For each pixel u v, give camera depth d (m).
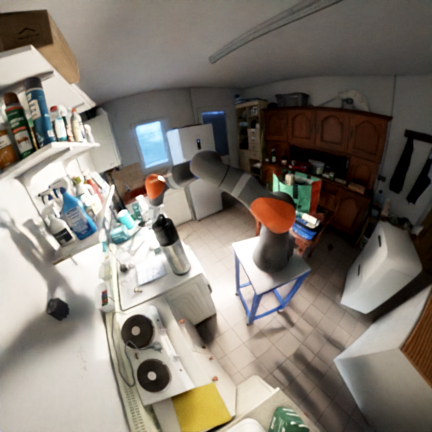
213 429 0.154
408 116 0.532
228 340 1.023
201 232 2.442
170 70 1.235
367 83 0.763
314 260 1.598
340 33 0.332
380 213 1.190
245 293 1.437
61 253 0.387
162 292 0.727
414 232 0.703
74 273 0.483
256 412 0.183
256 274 0.760
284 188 1.088
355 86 0.927
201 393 0.273
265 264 0.771
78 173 0.917
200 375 0.346
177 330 0.533
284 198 0.579
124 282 0.783
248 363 0.801
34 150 0.217
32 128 0.262
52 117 0.458
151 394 0.230
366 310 0.743
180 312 0.881
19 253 0.190
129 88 1.395
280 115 1.966
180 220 2.604
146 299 0.683
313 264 1.552
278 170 2.427
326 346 0.716
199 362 0.422
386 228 0.715
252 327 1.100
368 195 1.204
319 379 0.485
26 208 0.270
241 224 2.482
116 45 0.466
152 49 0.691
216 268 1.788
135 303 0.657
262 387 0.346
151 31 0.457
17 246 0.189
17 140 0.153
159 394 0.235
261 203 0.577
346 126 1.183
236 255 1.013
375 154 0.996
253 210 0.616
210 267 1.813
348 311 0.902
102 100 1.381
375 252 0.744
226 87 2.410
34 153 0.201
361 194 1.275
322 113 1.380
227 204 3.113
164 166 2.576
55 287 0.306
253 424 0.133
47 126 0.219
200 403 0.234
